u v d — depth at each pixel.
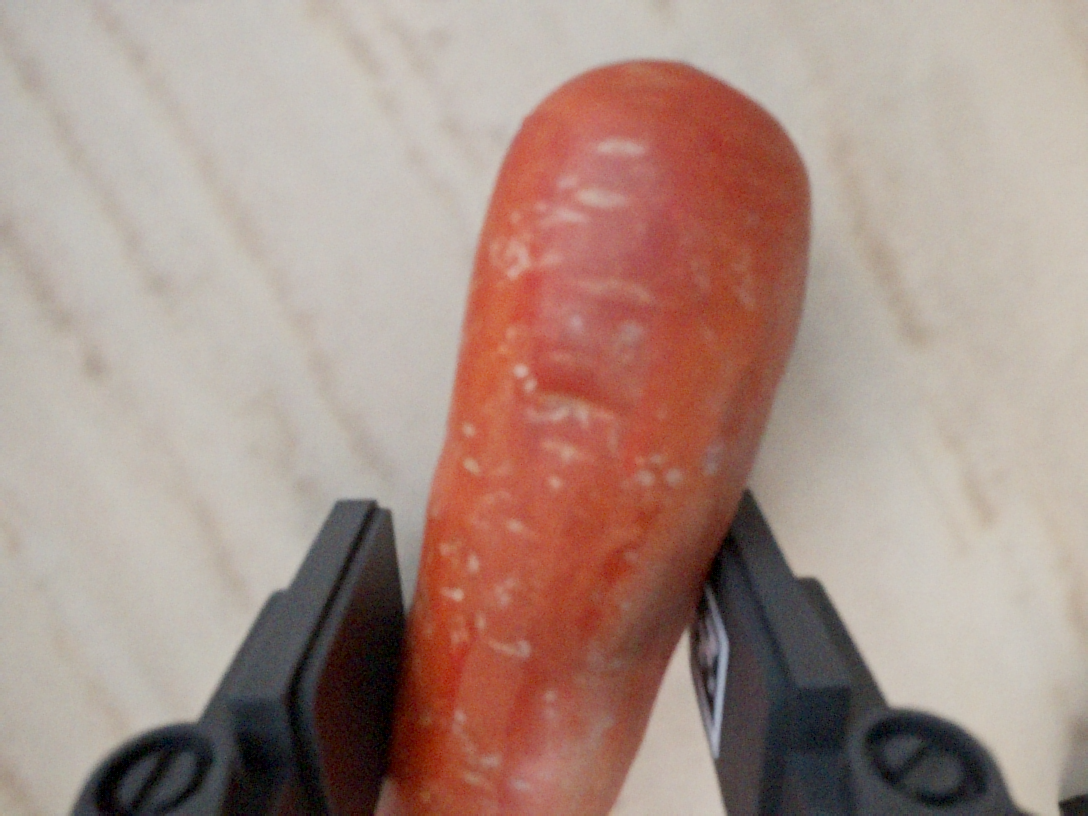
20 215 0.113
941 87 0.108
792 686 0.066
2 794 0.121
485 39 0.109
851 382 0.112
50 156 0.112
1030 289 0.110
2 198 0.113
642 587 0.077
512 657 0.079
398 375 0.114
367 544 0.092
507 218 0.077
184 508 0.116
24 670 0.119
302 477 0.115
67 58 0.111
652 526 0.075
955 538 0.114
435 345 0.113
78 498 0.117
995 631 0.115
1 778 0.121
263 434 0.115
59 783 0.121
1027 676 0.115
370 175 0.111
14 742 0.121
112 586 0.118
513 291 0.075
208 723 0.074
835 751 0.068
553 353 0.072
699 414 0.073
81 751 0.120
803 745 0.068
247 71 0.110
